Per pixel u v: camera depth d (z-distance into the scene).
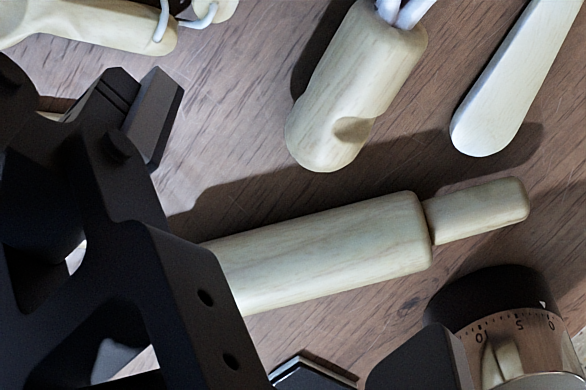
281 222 0.391
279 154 0.376
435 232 0.382
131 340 0.115
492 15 0.343
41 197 0.121
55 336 0.111
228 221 0.399
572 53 0.361
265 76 0.348
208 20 0.307
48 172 0.118
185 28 0.327
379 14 0.310
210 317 0.103
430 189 0.404
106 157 0.122
